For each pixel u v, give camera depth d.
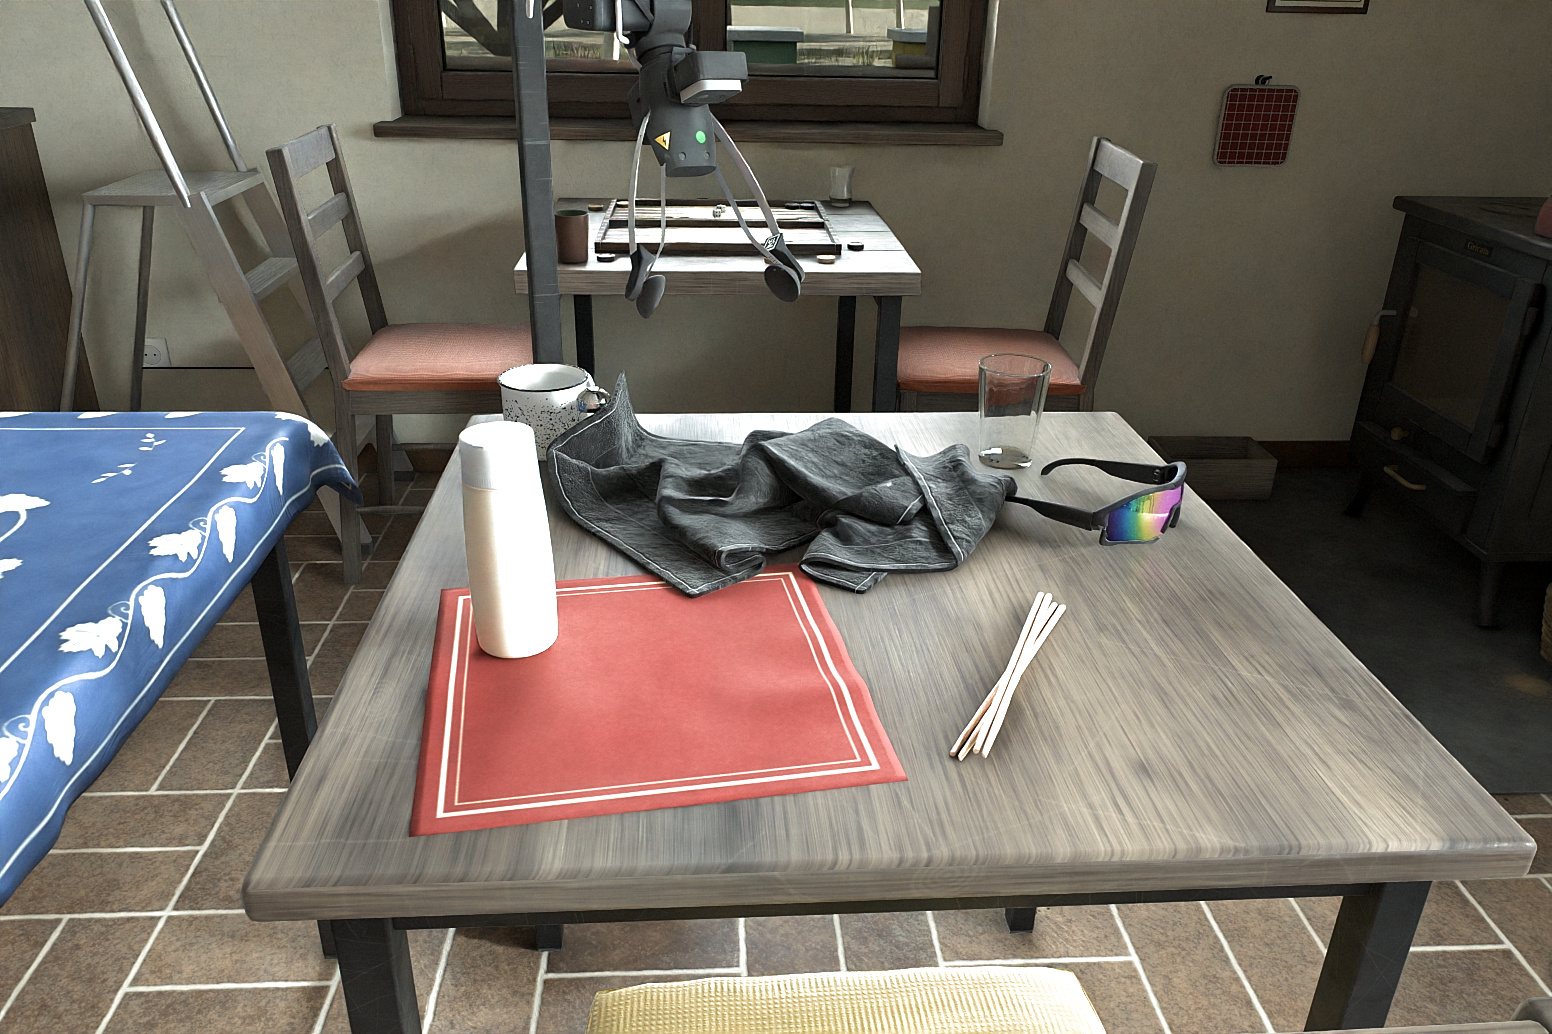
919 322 2.960
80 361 2.824
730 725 0.770
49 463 1.147
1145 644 0.877
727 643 0.865
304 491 1.255
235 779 1.882
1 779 0.722
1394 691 2.178
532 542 0.806
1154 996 1.517
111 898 1.637
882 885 0.658
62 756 0.793
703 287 2.093
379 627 0.877
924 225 2.857
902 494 1.042
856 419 1.310
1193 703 0.806
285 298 2.839
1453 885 1.716
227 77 2.622
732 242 2.201
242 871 1.691
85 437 1.211
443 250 2.813
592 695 0.798
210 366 2.900
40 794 0.766
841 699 0.794
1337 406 3.129
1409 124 2.823
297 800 0.693
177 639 0.968
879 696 0.806
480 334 2.552
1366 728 0.783
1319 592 2.529
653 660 0.842
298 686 1.364
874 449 1.142
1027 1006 0.909
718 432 1.264
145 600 0.914
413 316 2.877
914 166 2.795
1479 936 1.625
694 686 0.812
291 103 2.653
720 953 1.568
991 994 0.919
